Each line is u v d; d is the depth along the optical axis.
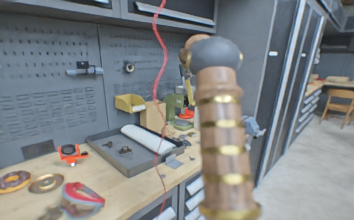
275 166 2.231
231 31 1.137
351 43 3.378
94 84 0.929
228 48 0.408
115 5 0.704
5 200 0.589
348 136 3.108
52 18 0.734
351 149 2.670
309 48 1.825
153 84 1.206
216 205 0.317
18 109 0.734
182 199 0.811
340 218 1.519
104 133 1.027
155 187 0.665
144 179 0.706
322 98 4.084
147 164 0.751
